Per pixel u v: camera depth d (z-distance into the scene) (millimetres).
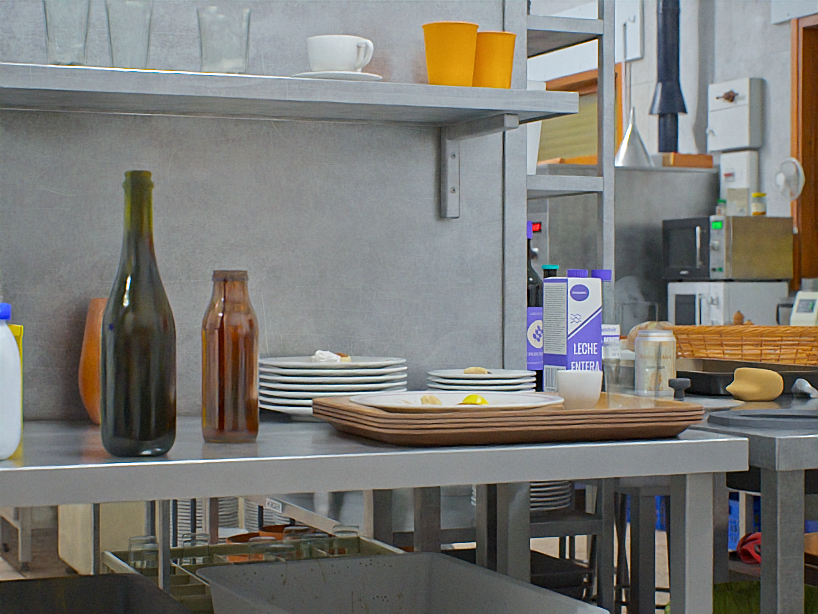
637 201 7588
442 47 2328
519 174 2575
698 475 2034
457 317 2543
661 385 2647
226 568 2324
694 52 7983
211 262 2393
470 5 2546
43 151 2299
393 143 2500
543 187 3320
